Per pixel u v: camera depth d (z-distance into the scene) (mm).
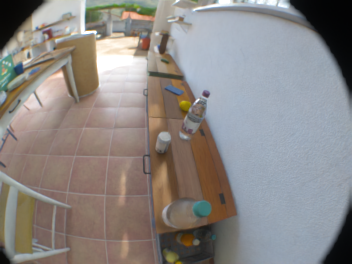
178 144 695
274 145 375
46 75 581
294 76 231
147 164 1092
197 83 1030
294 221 232
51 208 654
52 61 546
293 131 284
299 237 185
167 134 570
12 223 150
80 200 779
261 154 443
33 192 353
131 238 728
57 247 500
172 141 698
